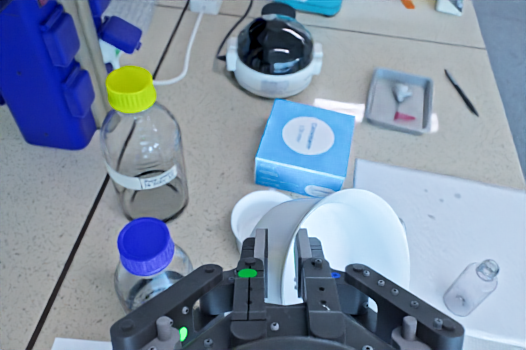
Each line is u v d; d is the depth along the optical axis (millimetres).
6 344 537
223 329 162
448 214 698
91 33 671
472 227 686
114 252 622
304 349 112
